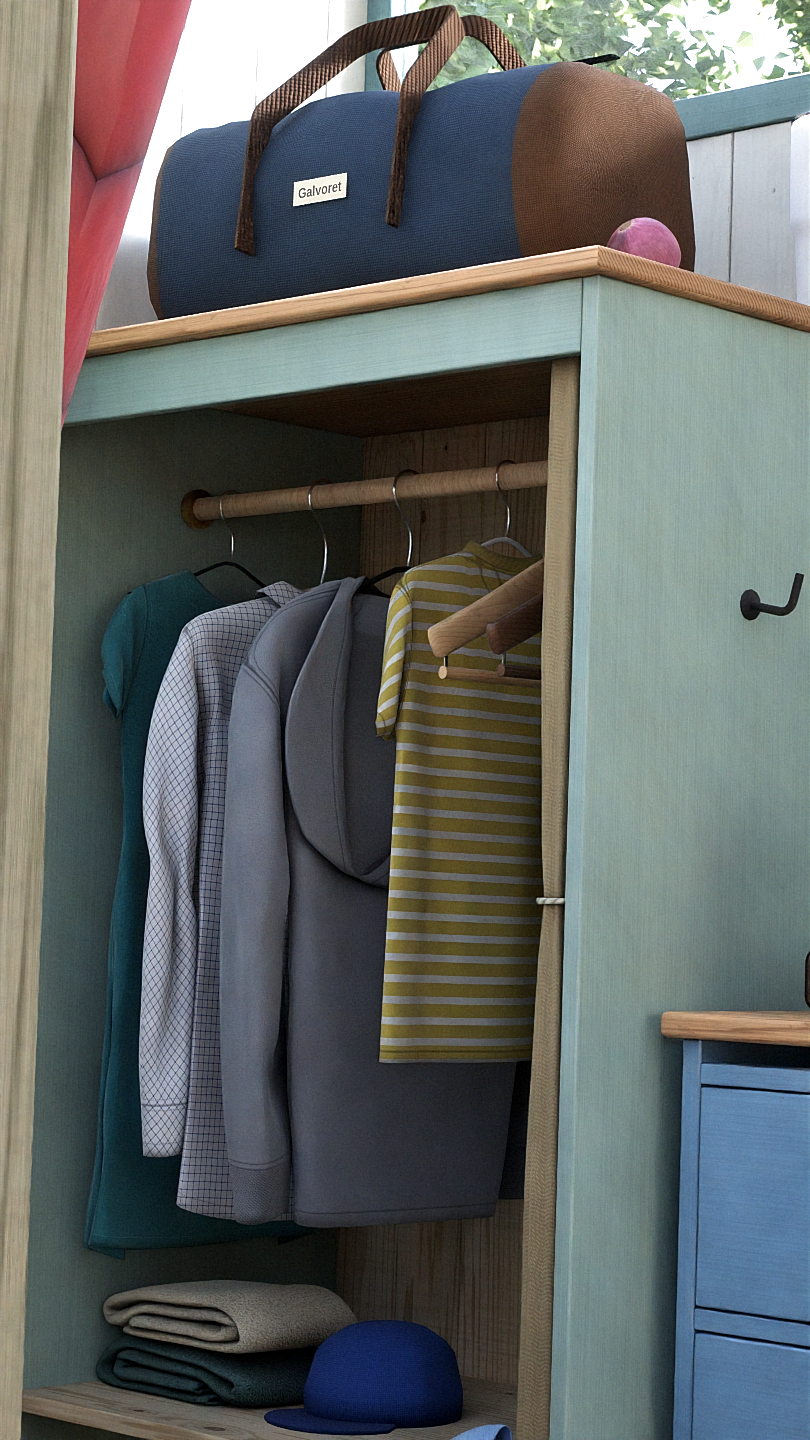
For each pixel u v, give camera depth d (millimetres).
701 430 2587
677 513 2561
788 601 2599
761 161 3049
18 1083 650
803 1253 2399
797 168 2848
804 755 2688
